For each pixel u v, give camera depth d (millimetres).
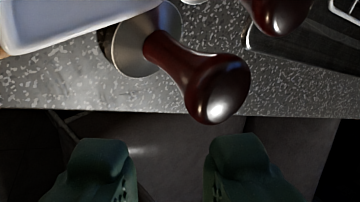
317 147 1254
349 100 618
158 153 1134
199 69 222
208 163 121
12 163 1430
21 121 1366
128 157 123
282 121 1277
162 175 1180
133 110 317
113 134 1065
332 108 589
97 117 1105
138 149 1095
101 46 266
